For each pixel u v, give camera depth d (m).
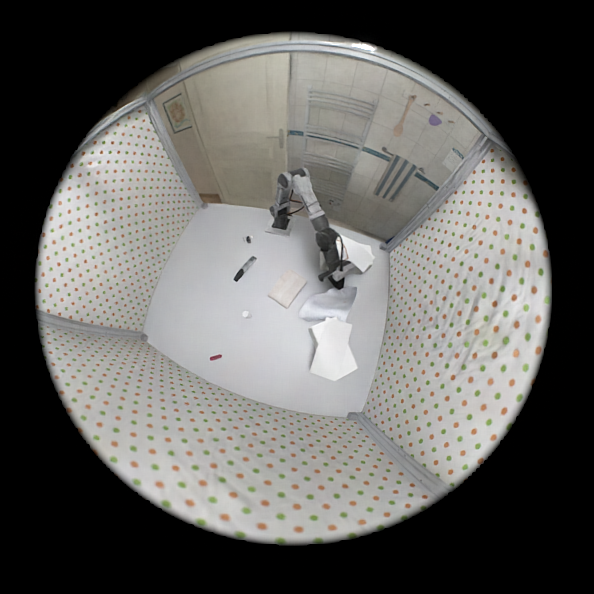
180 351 0.613
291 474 0.178
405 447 0.211
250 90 0.389
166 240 0.699
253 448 0.256
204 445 0.198
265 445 0.283
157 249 0.648
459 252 0.292
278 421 0.445
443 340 0.304
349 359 0.530
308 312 0.677
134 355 0.394
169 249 0.750
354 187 1.249
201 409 0.350
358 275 0.771
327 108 0.559
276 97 0.455
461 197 0.247
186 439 0.186
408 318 0.526
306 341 0.667
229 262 0.764
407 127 0.452
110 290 0.370
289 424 0.439
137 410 0.166
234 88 0.353
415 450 0.170
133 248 0.472
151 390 0.285
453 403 0.165
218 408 0.403
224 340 0.650
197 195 0.771
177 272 0.737
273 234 0.822
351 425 0.471
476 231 0.209
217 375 0.596
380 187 1.041
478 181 0.144
